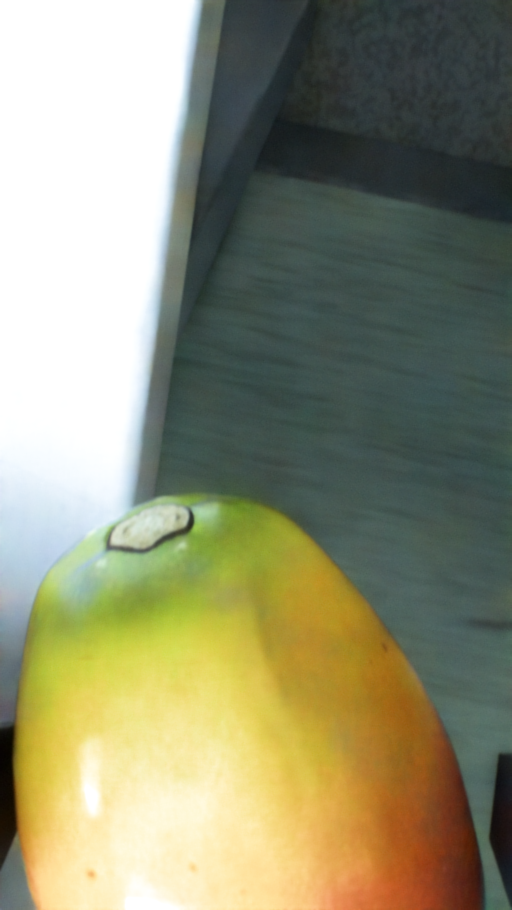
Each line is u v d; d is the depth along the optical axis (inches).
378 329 29.47
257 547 5.41
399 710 5.50
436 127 37.00
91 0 6.87
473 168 36.72
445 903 5.55
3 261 7.72
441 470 25.62
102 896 5.28
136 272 7.64
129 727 5.14
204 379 26.92
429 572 23.18
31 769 5.46
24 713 5.53
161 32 6.90
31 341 7.97
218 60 28.63
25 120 7.26
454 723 20.41
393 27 35.74
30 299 7.82
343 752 5.24
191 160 7.76
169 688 5.12
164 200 7.42
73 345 7.94
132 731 5.14
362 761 5.28
